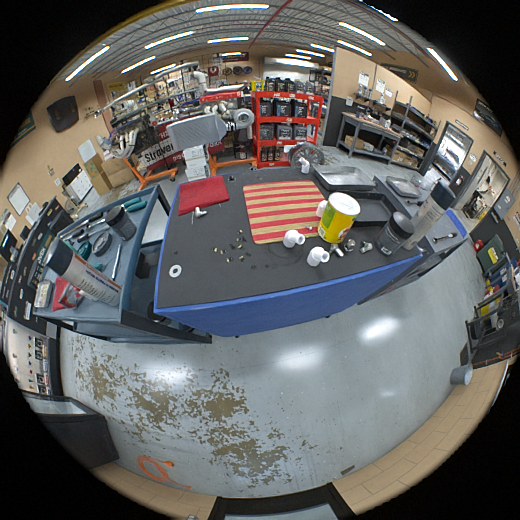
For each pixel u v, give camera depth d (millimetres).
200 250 376
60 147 1143
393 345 932
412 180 617
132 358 895
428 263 747
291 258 362
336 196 323
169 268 350
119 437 402
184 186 497
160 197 604
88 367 731
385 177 649
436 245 411
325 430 644
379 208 463
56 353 607
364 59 957
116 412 569
